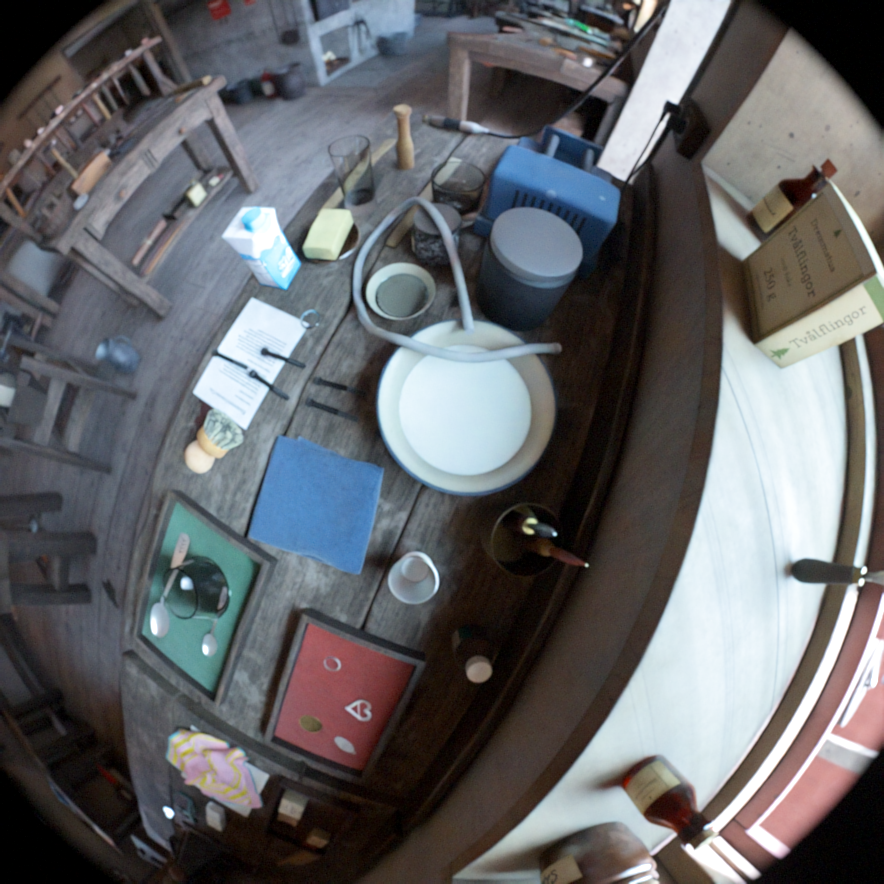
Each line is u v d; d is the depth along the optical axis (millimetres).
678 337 319
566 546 367
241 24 902
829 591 174
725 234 243
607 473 361
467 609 413
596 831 136
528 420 416
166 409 1328
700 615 185
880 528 135
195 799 315
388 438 385
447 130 551
